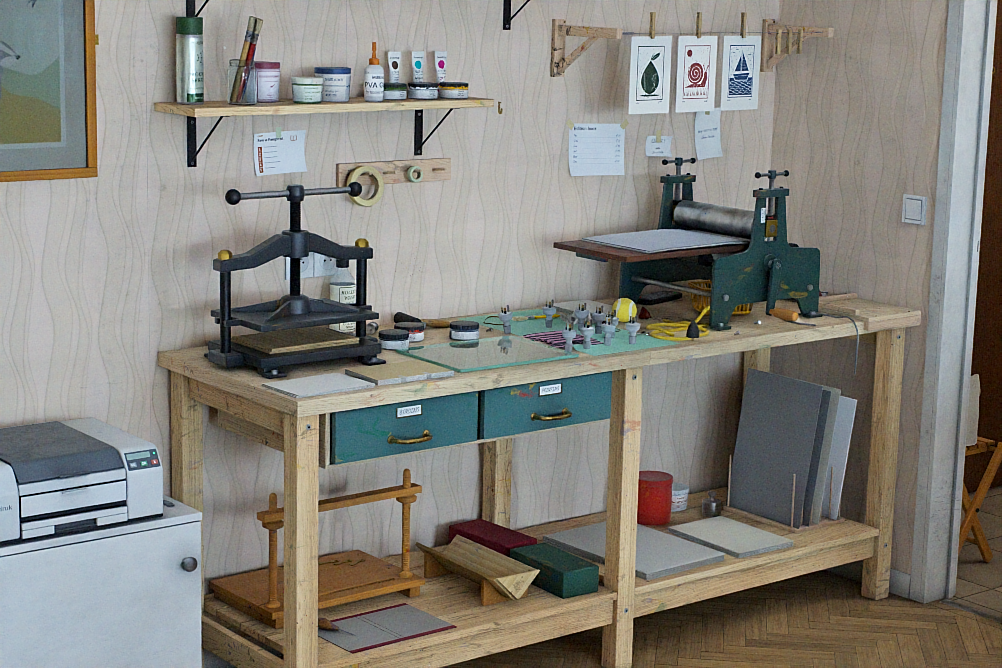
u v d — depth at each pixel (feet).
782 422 18.399
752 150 19.313
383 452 14.501
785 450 18.347
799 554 17.708
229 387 14.583
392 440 14.488
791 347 19.538
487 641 15.565
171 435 15.551
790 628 17.666
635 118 18.262
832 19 18.672
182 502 15.515
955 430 18.311
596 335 16.545
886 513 18.389
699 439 19.520
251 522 16.297
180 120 15.253
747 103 18.058
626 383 15.978
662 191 18.636
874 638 17.457
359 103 15.505
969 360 18.269
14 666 13.491
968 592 18.821
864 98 18.452
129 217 15.113
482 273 17.413
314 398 13.938
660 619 17.823
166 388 15.571
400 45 16.446
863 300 18.416
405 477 15.949
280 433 14.735
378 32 16.285
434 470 17.441
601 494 18.791
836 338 19.042
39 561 13.478
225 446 16.011
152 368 15.461
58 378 14.959
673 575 16.807
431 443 14.774
